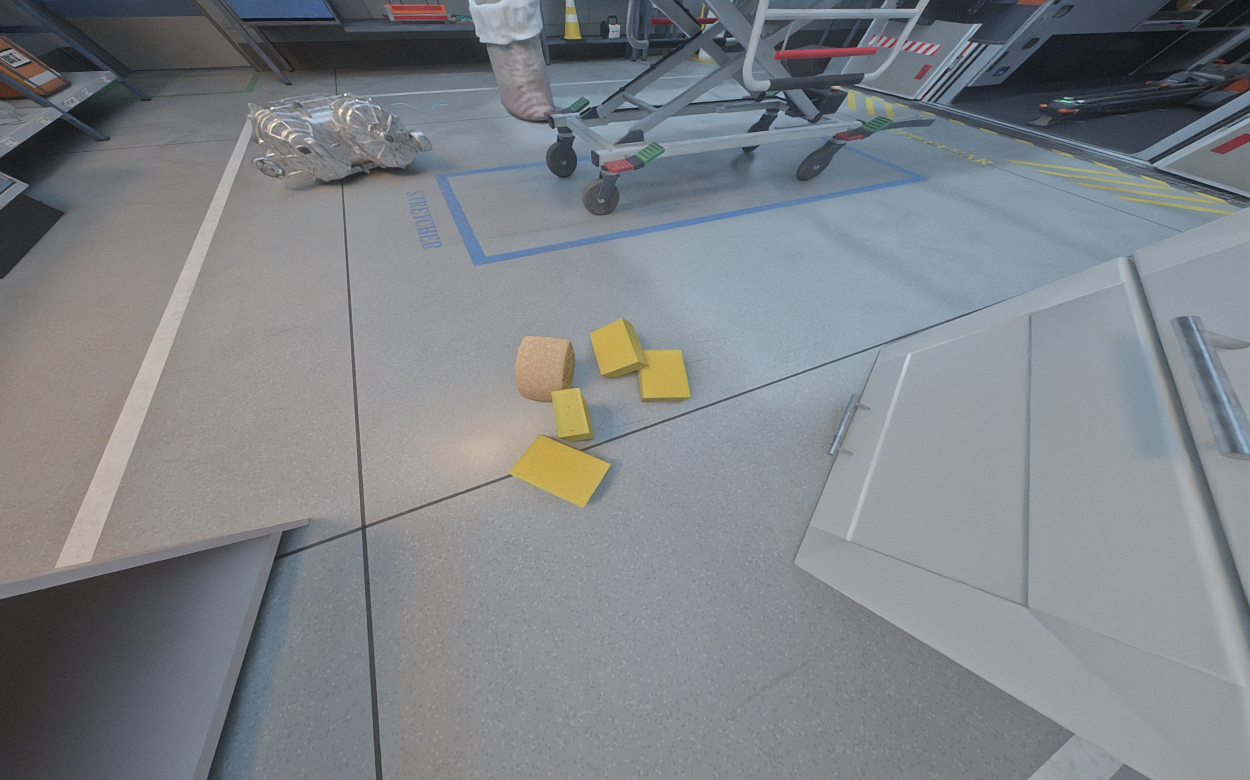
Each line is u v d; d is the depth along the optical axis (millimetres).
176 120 1473
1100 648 197
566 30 2224
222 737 352
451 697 376
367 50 2095
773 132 978
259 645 399
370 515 492
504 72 1416
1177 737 160
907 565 329
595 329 745
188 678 355
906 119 1121
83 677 353
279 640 402
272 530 430
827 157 1164
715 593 445
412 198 1095
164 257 861
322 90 1822
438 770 343
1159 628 186
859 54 737
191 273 823
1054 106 1742
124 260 848
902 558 344
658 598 439
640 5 2290
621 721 368
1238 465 204
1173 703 167
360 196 1093
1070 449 286
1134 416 265
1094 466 263
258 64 1990
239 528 476
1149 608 193
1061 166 1445
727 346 725
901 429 489
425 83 1972
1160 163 1465
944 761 357
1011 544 275
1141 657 184
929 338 597
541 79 1431
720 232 1020
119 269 825
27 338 681
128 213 987
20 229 865
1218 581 182
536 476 490
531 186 1175
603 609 430
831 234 1032
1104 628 201
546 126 1568
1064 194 1267
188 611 390
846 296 844
